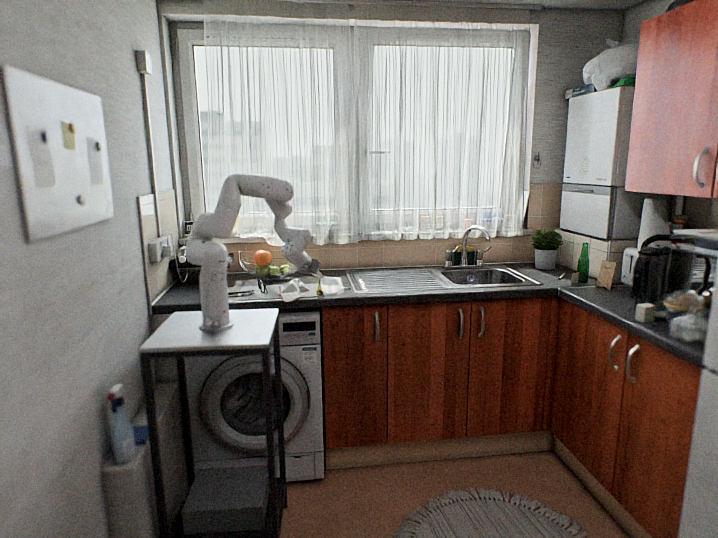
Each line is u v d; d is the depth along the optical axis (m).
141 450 1.668
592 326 2.127
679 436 1.655
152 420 1.669
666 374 1.704
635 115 2.192
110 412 1.657
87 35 1.582
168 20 2.542
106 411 1.624
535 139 2.802
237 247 2.702
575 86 2.769
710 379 1.440
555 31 2.692
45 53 1.308
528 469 2.465
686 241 2.332
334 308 2.249
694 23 1.854
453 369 2.390
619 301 2.115
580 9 2.685
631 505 1.913
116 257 1.762
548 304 2.384
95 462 1.525
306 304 2.203
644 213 2.265
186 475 2.271
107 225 1.690
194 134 2.674
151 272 2.145
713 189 1.805
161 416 1.897
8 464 1.080
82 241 1.490
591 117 2.483
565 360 2.356
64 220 1.354
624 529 2.054
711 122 1.794
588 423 2.184
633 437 1.887
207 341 1.668
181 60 2.591
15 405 1.114
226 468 2.080
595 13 2.700
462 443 2.550
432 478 2.402
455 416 2.445
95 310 1.566
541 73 2.729
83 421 1.452
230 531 1.858
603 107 2.384
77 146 1.452
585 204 2.562
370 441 2.412
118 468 1.571
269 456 1.732
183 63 2.596
